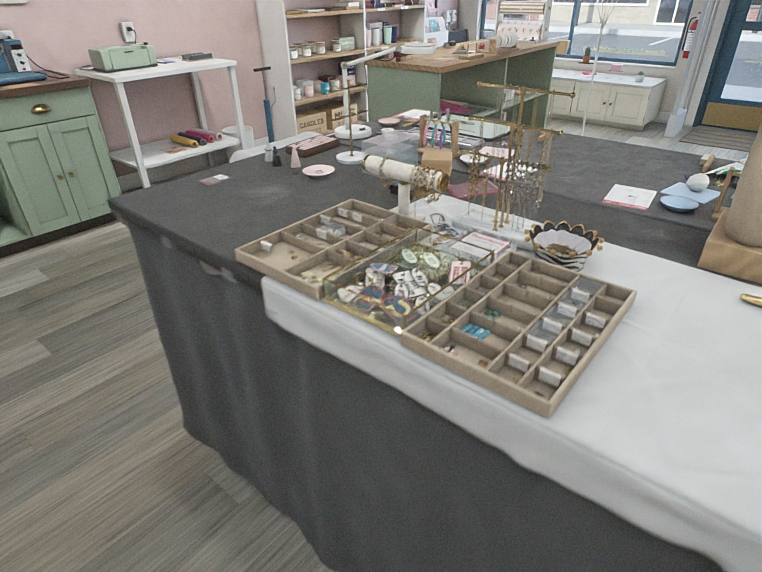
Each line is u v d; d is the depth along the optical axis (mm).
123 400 1952
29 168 2889
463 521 902
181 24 3845
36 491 1607
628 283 934
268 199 1322
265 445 1335
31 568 1395
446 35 5950
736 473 576
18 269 2865
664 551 654
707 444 612
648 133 5114
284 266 1000
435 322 792
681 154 1596
